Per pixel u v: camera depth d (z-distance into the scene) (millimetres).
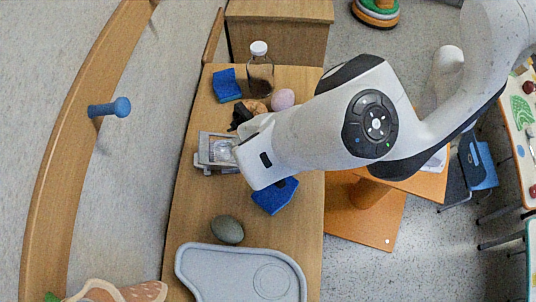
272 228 641
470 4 274
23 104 217
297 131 312
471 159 1104
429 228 1379
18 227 205
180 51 688
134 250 493
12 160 204
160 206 630
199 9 784
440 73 605
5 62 178
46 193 246
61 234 267
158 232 615
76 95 297
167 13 574
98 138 381
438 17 2206
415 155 338
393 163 345
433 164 854
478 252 1283
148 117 553
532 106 1156
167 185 672
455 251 1304
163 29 569
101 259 376
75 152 304
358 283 1274
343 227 1398
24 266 195
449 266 1269
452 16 2236
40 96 245
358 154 264
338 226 1402
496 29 248
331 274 1303
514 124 1100
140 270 511
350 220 1413
